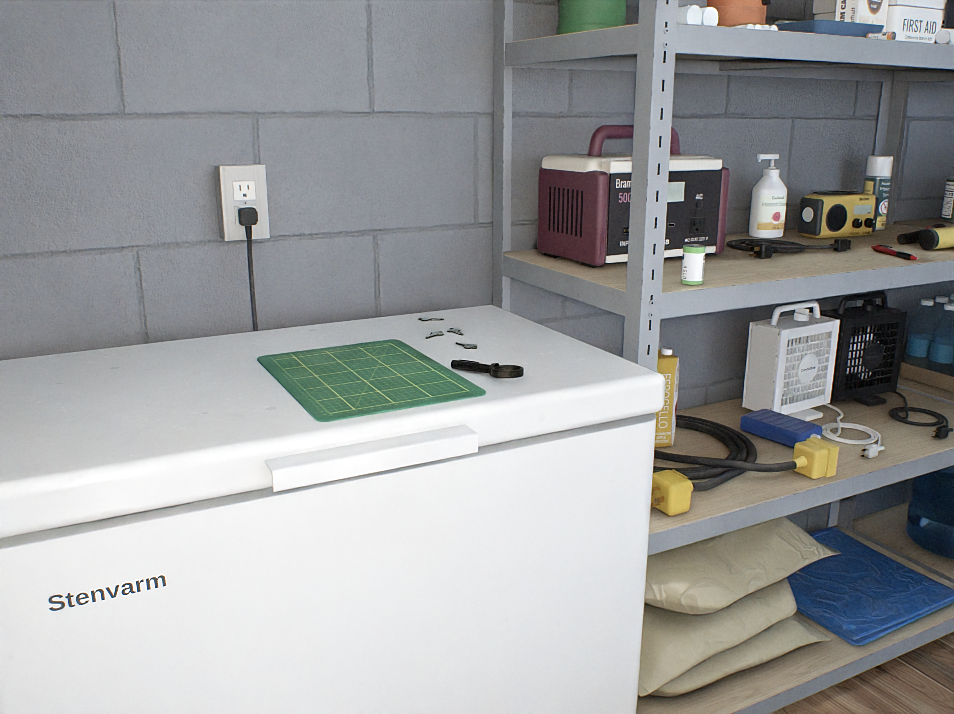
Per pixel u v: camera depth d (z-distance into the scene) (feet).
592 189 4.695
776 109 6.179
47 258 4.214
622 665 4.107
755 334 6.162
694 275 4.323
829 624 6.126
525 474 3.539
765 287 4.468
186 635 3.016
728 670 5.466
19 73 3.957
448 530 3.430
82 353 4.060
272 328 4.844
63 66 4.035
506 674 3.771
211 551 2.982
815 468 5.162
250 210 4.397
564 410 3.534
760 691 5.471
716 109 5.924
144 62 4.196
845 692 5.897
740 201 6.237
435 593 3.479
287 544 3.113
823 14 5.629
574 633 3.902
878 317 6.444
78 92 4.093
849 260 5.112
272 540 3.081
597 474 3.723
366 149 4.837
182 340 4.295
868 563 6.947
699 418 6.099
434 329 4.518
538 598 3.745
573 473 3.658
